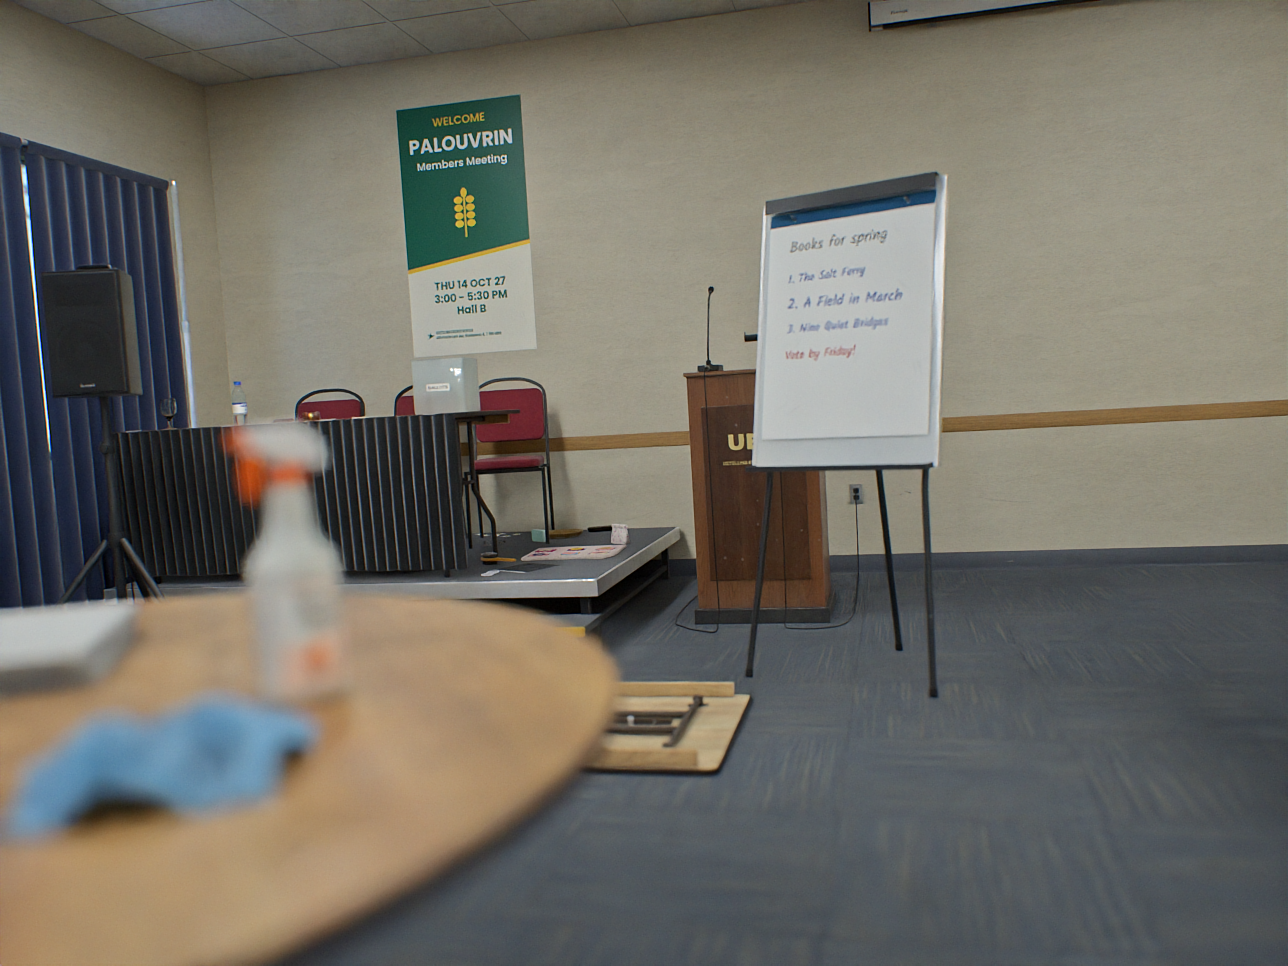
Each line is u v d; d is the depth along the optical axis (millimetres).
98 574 5387
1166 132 5602
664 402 6318
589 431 6436
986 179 5818
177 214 6107
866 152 5946
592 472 6453
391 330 6666
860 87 5924
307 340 6800
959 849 2382
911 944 1986
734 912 2150
